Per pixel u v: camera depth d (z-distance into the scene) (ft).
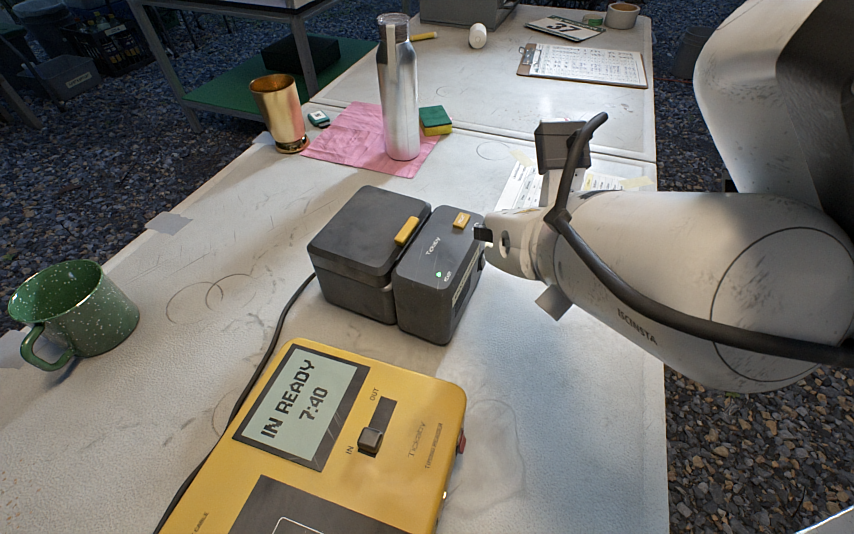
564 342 1.527
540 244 0.806
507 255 0.972
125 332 1.534
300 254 1.857
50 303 1.496
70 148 6.993
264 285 1.731
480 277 1.754
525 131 2.612
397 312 1.475
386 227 1.486
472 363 1.469
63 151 6.997
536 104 2.871
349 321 1.600
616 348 1.508
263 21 11.807
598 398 1.375
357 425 1.078
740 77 0.415
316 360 1.207
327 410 1.102
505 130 2.622
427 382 1.161
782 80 0.341
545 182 0.958
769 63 0.358
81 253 5.232
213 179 2.268
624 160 2.373
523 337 1.544
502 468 1.225
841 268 0.416
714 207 0.442
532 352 1.499
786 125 0.445
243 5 5.063
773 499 3.265
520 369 1.451
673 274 0.433
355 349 1.512
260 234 1.952
